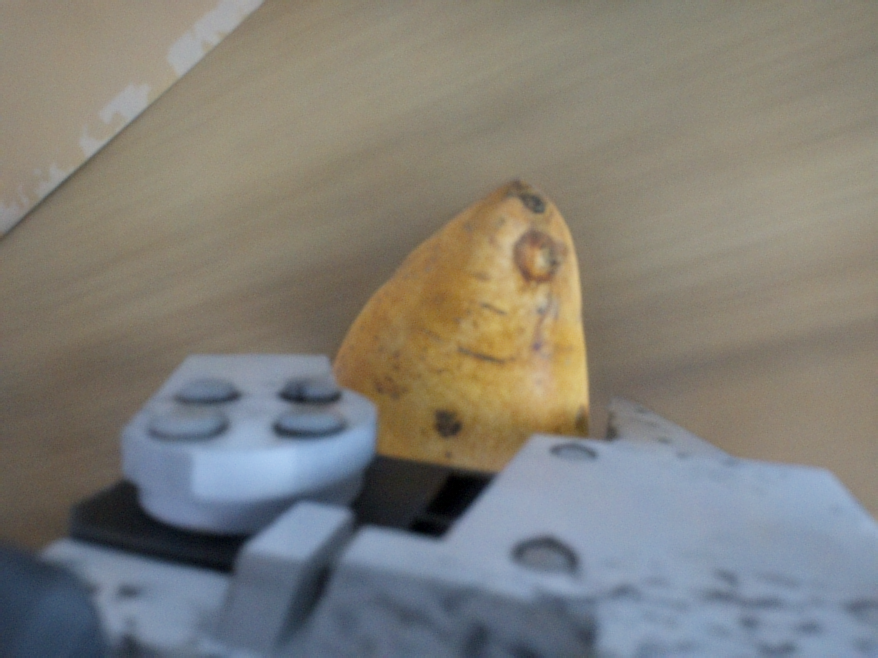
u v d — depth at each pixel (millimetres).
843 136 118
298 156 153
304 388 62
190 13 156
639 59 127
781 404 127
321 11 146
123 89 165
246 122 156
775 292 125
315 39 147
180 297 169
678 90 125
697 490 53
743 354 128
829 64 117
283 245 157
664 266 130
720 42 122
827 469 126
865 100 116
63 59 169
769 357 127
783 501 51
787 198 122
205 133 160
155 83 162
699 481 55
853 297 121
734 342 128
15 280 187
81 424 187
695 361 131
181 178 164
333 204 152
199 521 50
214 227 163
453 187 142
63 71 170
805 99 119
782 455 128
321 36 147
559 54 131
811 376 125
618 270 133
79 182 174
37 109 174
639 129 128
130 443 51
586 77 130
